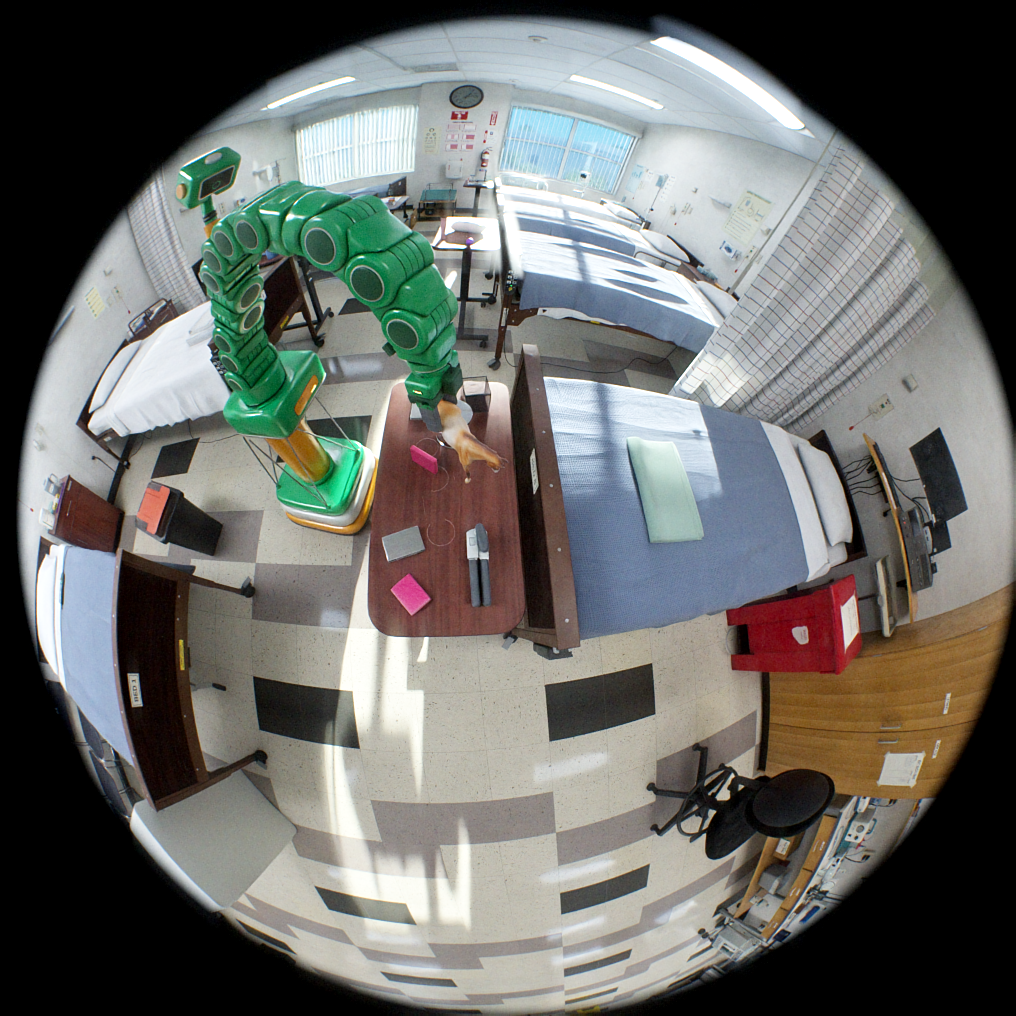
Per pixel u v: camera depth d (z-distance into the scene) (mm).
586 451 923
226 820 353
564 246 1500
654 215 2516
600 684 1303
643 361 2249
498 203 1708
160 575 515
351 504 1216
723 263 1840
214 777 426
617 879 818
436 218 3062
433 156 2143
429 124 1519
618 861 887
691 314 1451
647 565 823
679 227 2197
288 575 1205
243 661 986
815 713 905
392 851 772
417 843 828
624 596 776
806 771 535
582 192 2925
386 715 1084
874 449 839
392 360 1774
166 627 501
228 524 1198
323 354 1711
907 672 397
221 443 1336
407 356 355
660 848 929
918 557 535
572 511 838
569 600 627
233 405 606
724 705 1341
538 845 917
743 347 1063
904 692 370
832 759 637
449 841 866
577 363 2054
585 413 980
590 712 1245
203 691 831
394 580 648
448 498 742
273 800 715
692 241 2108
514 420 1102
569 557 662
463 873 778
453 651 1252
